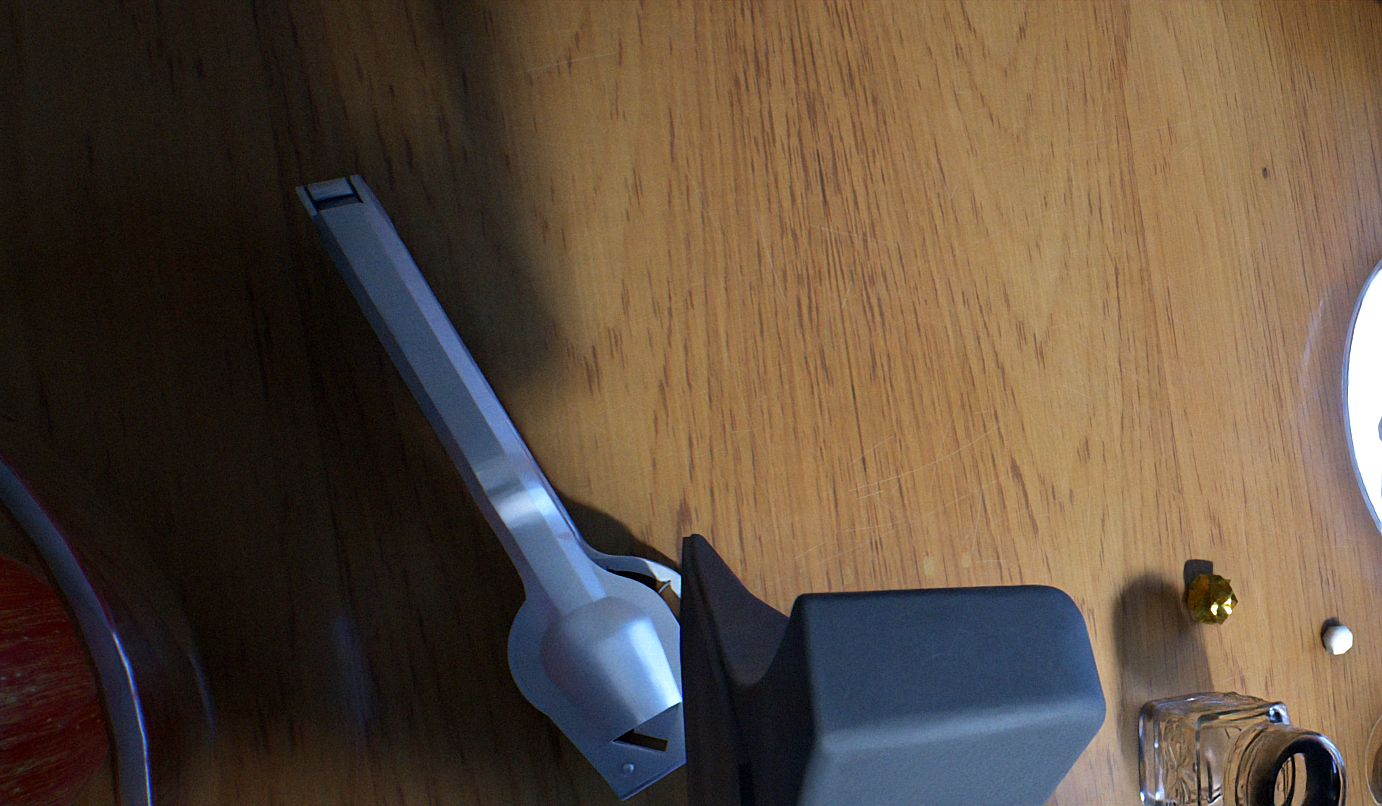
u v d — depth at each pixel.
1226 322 0.407
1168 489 0.380
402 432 0.233
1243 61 0.427
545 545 0.221
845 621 0.051
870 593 0.053
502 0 0.253
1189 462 0.388
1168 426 0.383
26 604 0.162
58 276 0.200
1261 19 0.437
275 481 0.218
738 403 0.281
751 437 0.283
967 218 0.334
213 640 0.209
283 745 0.215
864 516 0.302
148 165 0.209
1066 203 0.361
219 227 0.215
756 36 0.294
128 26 0.209
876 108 0.316
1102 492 0.360
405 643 0.230
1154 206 0.388
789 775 0.054
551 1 0.260
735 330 0.283
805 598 0.051
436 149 0.242
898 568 0.308
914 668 0.052
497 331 0.246
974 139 0.338
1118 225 0.375
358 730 0.223
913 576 0.311
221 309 0.215
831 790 0.050
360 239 0.211
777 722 0.058
